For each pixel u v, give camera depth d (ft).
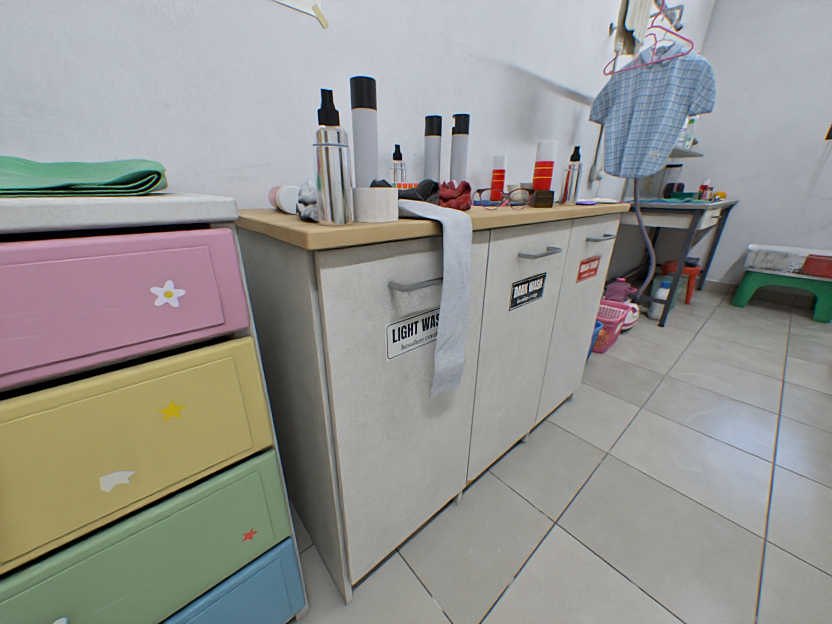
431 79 3.436
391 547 2.467
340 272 1.489
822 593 2.482
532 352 3.159
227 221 1.317
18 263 0.937
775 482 3.420
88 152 1.975
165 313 1.200
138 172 1.153
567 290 3.292
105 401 1.156
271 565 1.894
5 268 0.918
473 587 2.514
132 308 1.132
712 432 4.120
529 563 2.675
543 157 2.886
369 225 1.469
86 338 1.074
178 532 1.469
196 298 1.252
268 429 1.634
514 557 2.719
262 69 2.434
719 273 9.603
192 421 1.372
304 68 2.617
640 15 3.932
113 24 1.896
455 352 2.030
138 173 1.160
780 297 8.756
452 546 2.801
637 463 3.652
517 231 2.370
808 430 4.158
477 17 3.600
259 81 2.443
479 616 2.343
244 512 1.670
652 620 2.324
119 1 1.887
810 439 4.009
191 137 2.275
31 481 1.086
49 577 1.202
